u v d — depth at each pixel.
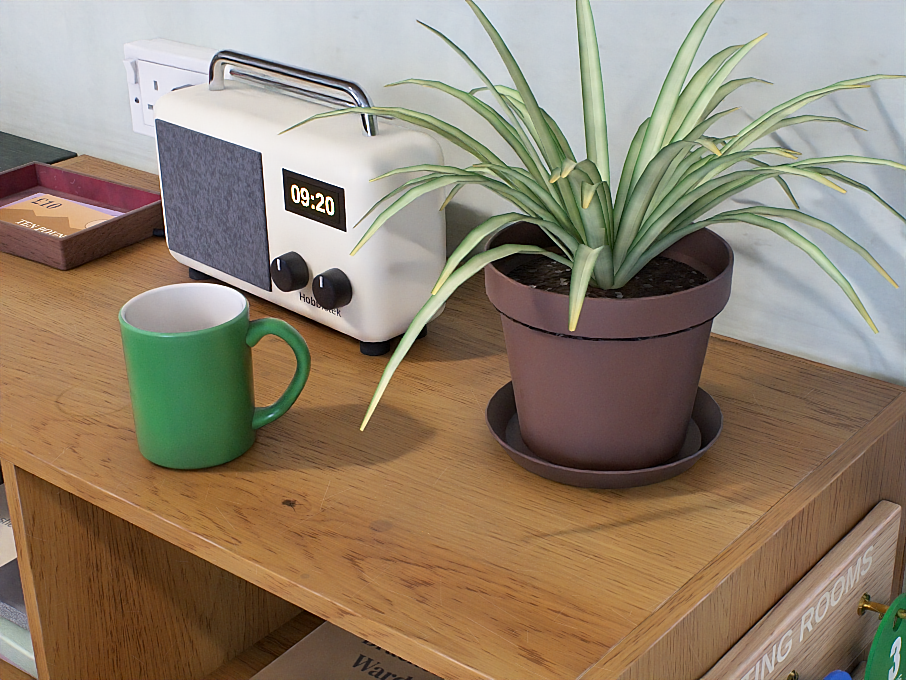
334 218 1.005
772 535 0.829
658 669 0.752
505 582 0.791
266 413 0.924
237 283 1.124
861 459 0.912
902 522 1.011
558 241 0.881
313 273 1.045
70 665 1.036
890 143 0.956
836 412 0.961
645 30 1.045
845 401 0.975
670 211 0.801
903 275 0.983
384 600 0.778
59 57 1.497
